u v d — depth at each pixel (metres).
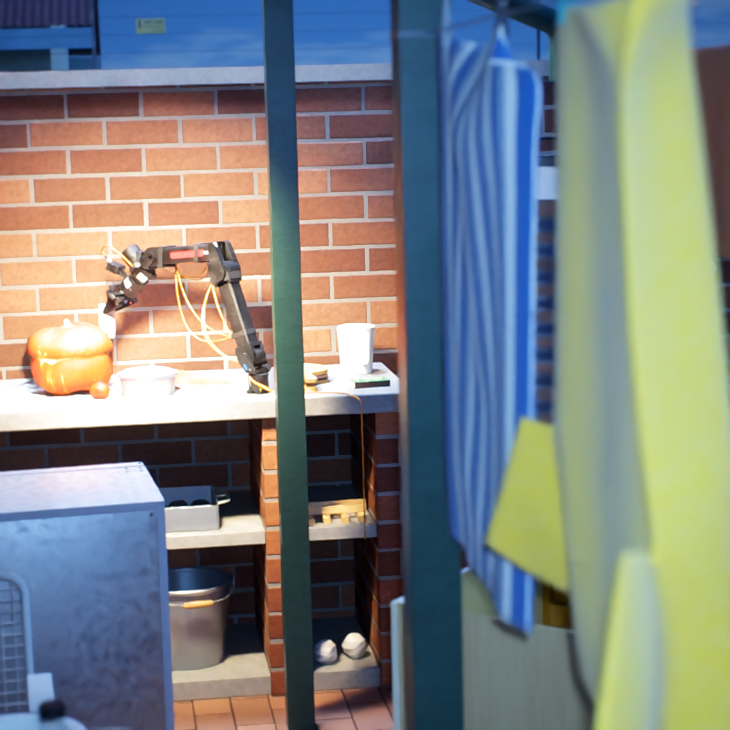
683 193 1.350
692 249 1.360
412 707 2.599
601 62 1.507
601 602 1.663
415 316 2.497
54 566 3.845
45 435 5.467
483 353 2.149
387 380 5.089
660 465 1.354
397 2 2.437
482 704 3.090
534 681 3.021
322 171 5.469
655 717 1.375
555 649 2.988
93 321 5.436
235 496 5.505
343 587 5.677
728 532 1.391
